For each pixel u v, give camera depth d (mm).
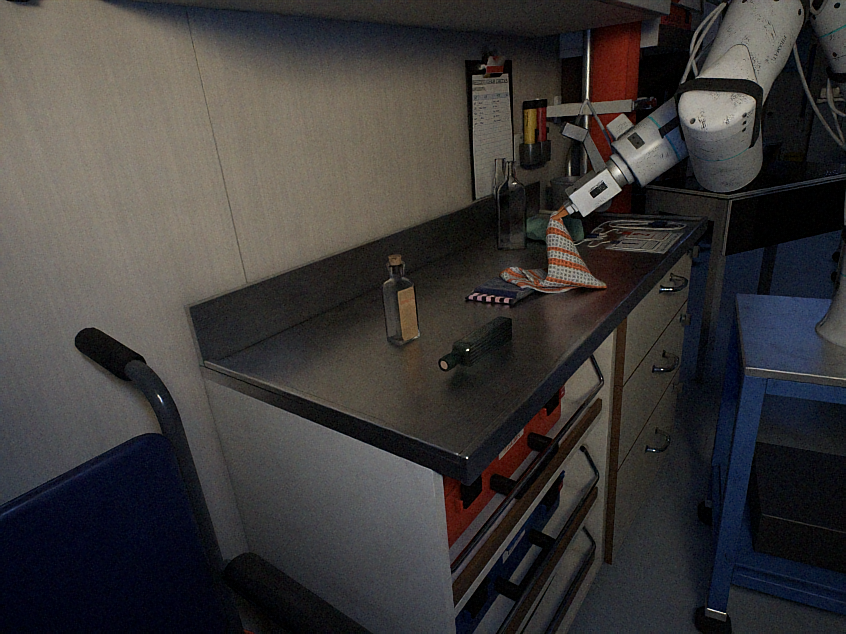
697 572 1338
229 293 836
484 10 978
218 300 822
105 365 582
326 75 949
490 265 1200
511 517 818
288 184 921
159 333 780
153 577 550
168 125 742
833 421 1865
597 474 1170
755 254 3677
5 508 438
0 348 629
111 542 508
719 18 3376
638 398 1223
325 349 846
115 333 730
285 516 836
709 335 2083
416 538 642
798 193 1963
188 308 786
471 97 1295
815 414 1911
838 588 1024
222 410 838
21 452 664
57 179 647
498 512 763
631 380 1143
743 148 776
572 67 1660
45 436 683
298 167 932
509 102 1444
